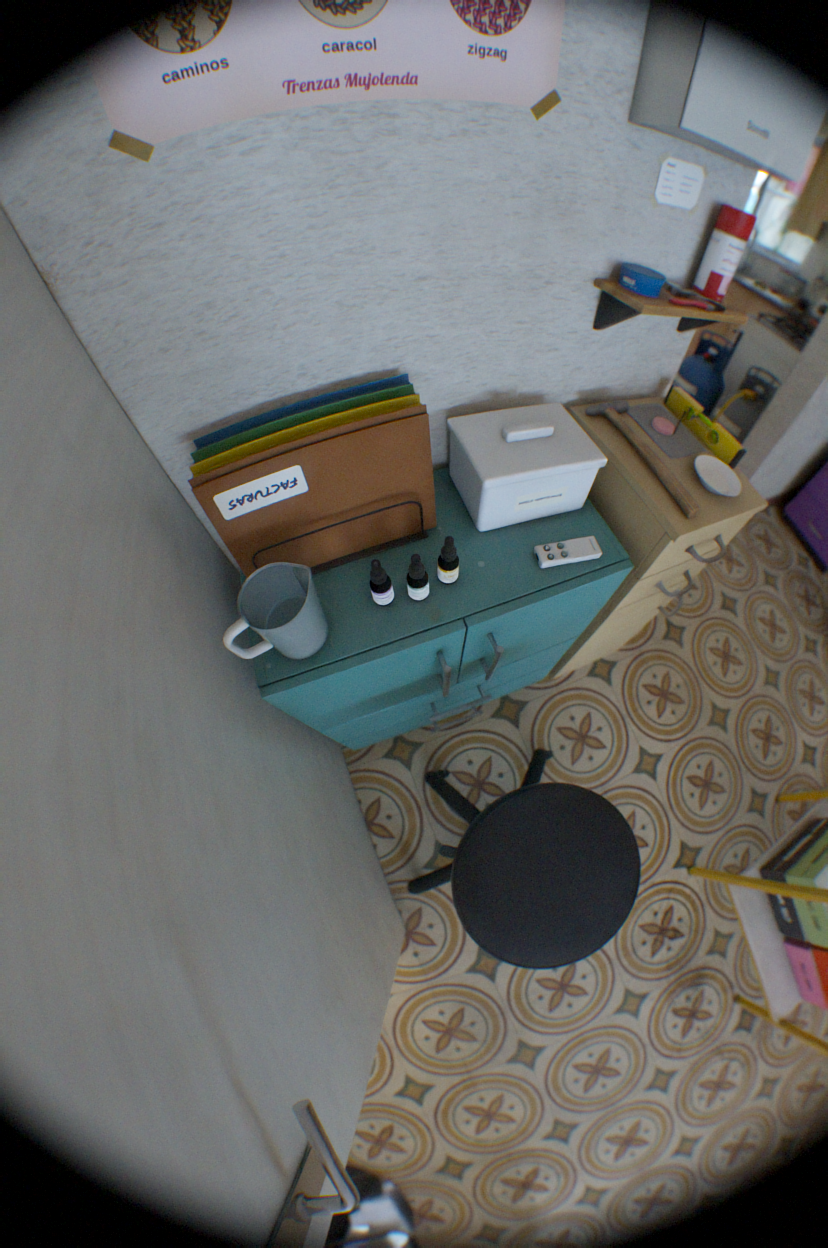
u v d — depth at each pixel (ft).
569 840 1.869
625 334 1.913
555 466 1.861
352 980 1.578
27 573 0.685
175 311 1.108
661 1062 2.277
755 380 4.381
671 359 2.171
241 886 1.166
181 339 1.221
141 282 0.944
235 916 1.028
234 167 0.737
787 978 2.030
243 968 0.897
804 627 4.634
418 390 1.942
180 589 1.621
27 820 0.483
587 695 4.386
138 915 0.646
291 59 0.475
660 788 3.830
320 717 2.445
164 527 1.595
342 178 0.897
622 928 3.146
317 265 1.184
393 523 2.086
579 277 1.517
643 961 2.931
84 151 0.471
